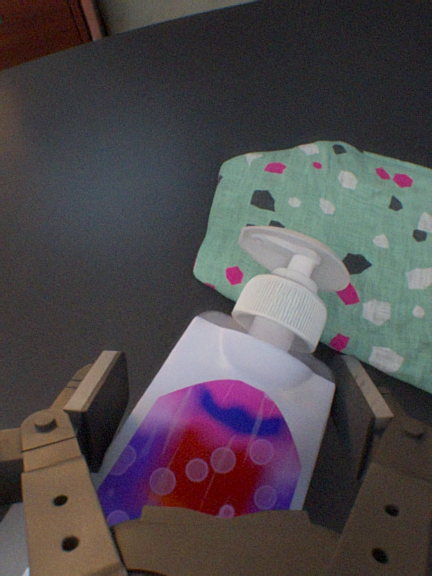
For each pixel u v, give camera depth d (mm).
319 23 363
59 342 223
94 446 93
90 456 93
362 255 232
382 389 103
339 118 293
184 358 113
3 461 75
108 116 310
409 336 197
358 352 195
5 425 202
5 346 223
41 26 598
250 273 217
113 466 98
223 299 228
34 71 355
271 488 99
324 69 324
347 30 355
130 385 209
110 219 260
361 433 90
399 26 356
